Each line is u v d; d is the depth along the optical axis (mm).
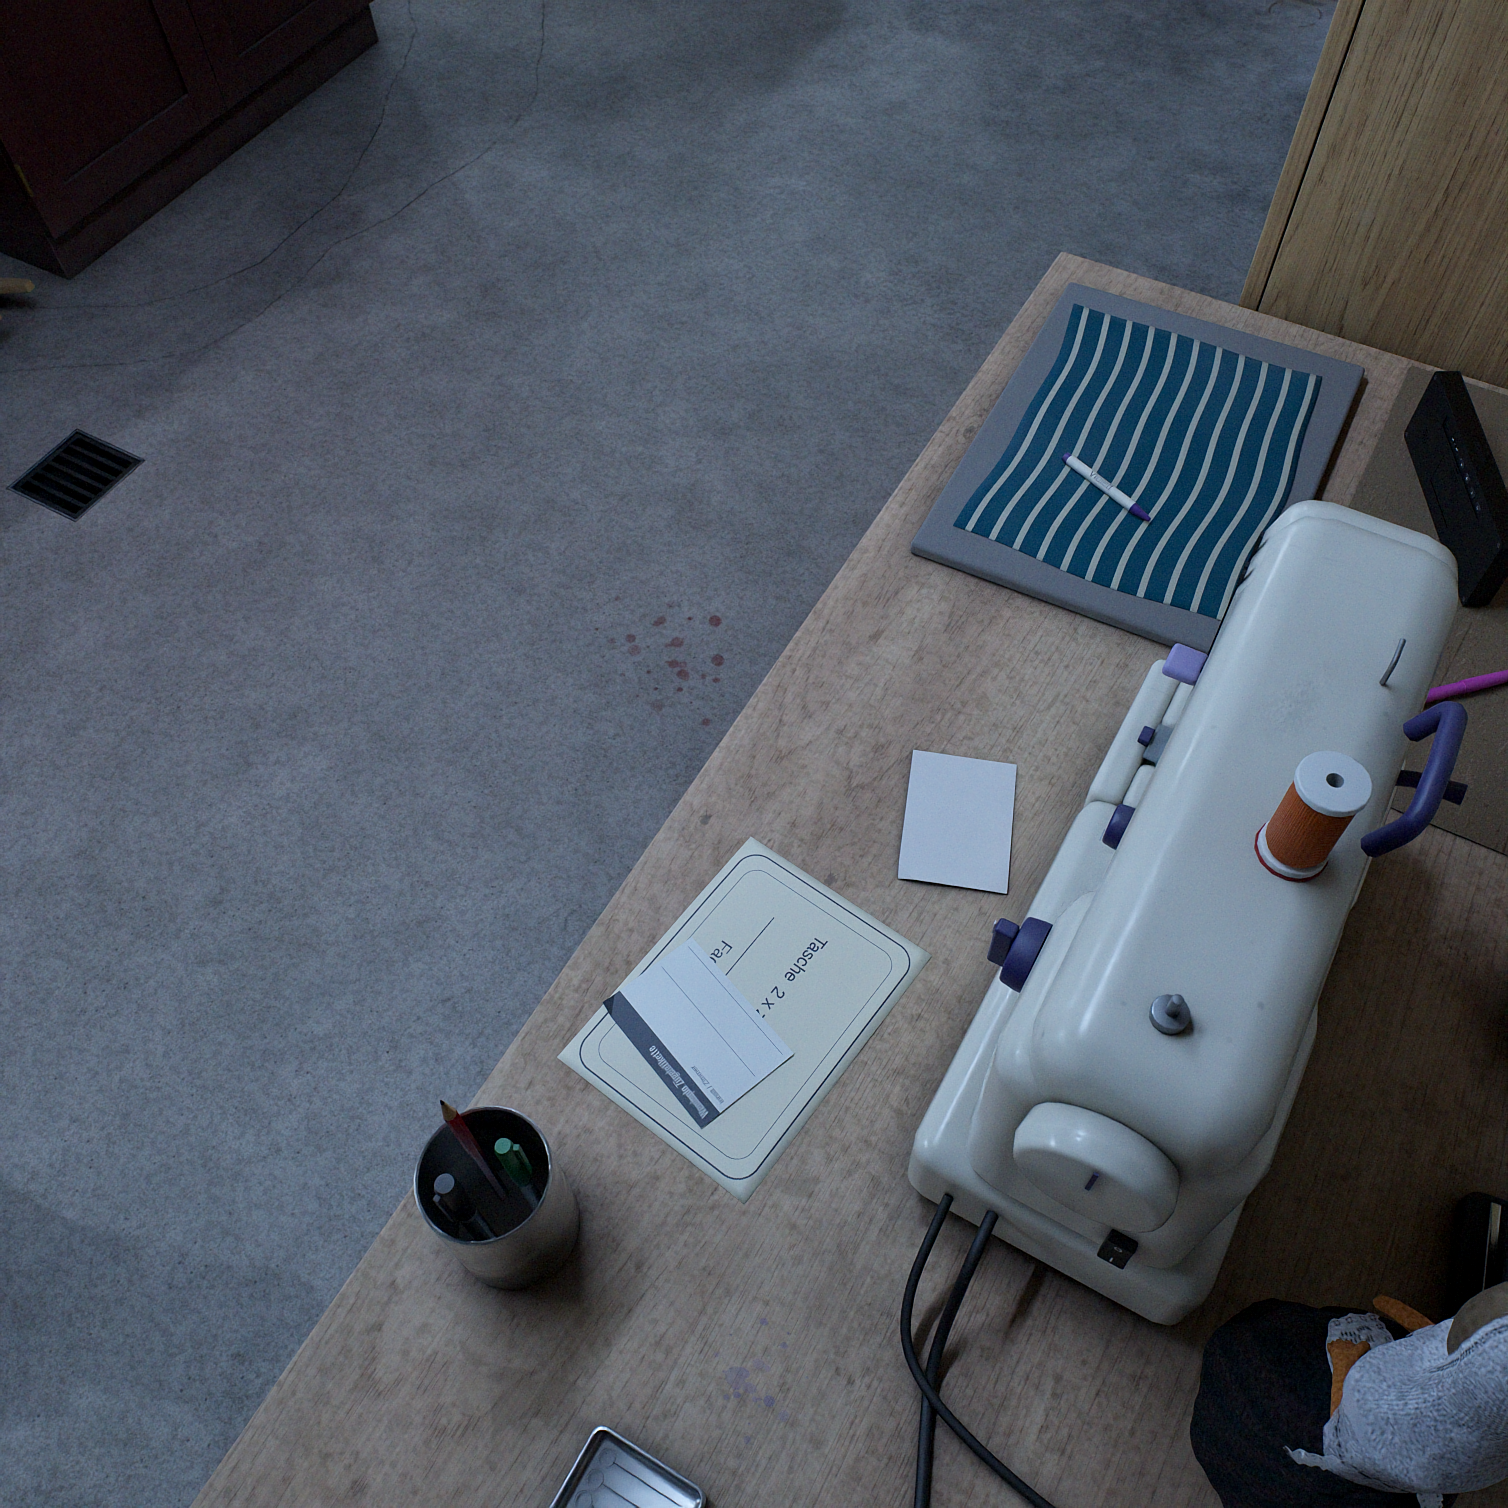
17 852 1822
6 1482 1400
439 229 2558
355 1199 1552
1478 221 1112
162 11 2423
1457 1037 835
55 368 2367
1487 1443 524
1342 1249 768
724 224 2542
